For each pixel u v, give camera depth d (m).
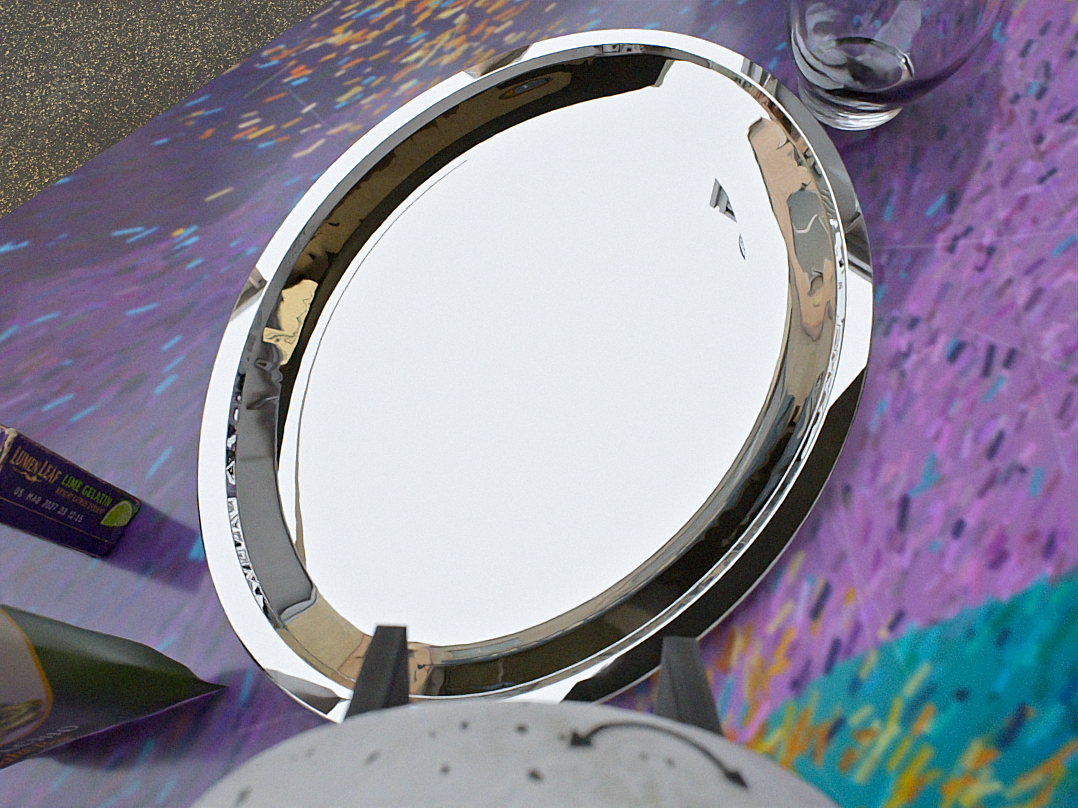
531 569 0.269
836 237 0.304
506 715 0.062
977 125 0.349
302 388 0.306
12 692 0.167
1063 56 0.365
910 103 0.358
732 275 0.320
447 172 0.354
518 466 0.287
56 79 1.910
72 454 0.303
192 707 0.256
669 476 0.281
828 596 0.259
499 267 0.330
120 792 0.246
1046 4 0.381
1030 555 0.261
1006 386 0.290
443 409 0.300
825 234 0.309
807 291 0.305
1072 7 0.379
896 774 0.234
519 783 0.054
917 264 0.318
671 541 0.267
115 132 1.812
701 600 0.241
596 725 0.061
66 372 0.321
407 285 0.329
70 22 2.007
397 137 0.346
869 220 0.329
